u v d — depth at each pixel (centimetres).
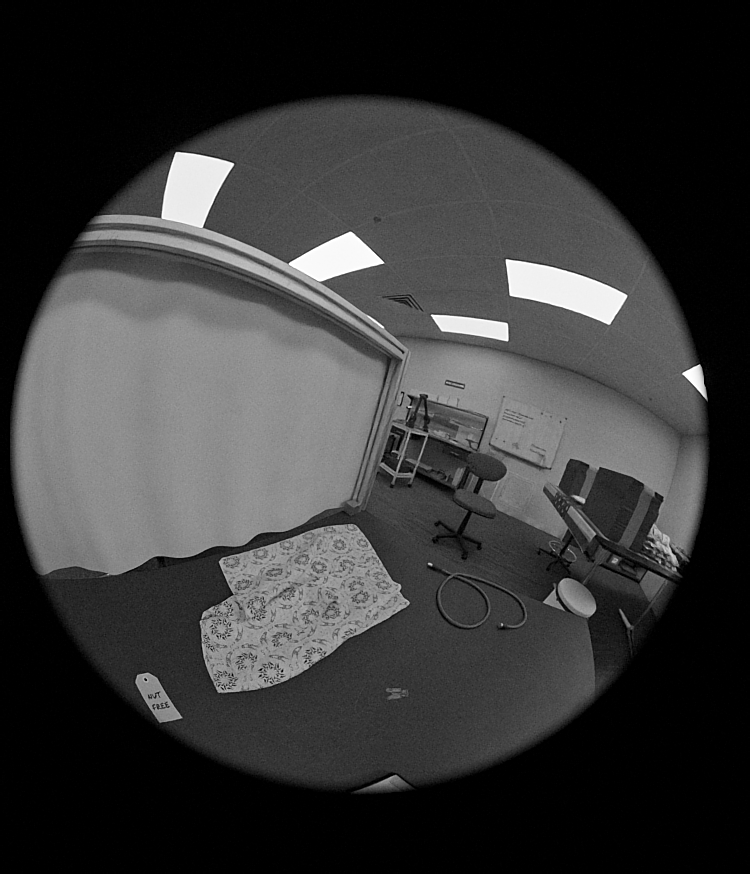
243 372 29.0
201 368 24.0
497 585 40.5
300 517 51.9
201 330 21.5
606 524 44.9
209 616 19.4
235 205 74.6
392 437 406.0
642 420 108.1
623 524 34.8
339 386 48.6
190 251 11.5
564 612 25.7
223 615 20.1
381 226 110.9
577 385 199.3
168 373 19.8
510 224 59.1
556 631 20.6
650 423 93.3
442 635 26.8
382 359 57.1
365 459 65.1
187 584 23.0
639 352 56.0
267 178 51.5
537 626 24.5
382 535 58.1
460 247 108.8
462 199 57.2
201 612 19.7
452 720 8.4
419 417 389.1
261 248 154.7
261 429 36.4
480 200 51.3
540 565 149.3
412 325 329.7
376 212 94.2
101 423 12.9
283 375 36.2
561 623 22.4
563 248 47.6
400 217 94.9
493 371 295.6
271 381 34.6
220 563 31.2
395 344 50.5
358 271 196.6
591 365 152.2
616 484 46.3
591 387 181.3
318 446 49.3
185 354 20.9
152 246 7.4
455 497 171.3
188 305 18.0
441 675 17.9
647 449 100.3
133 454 18.9
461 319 241.3
